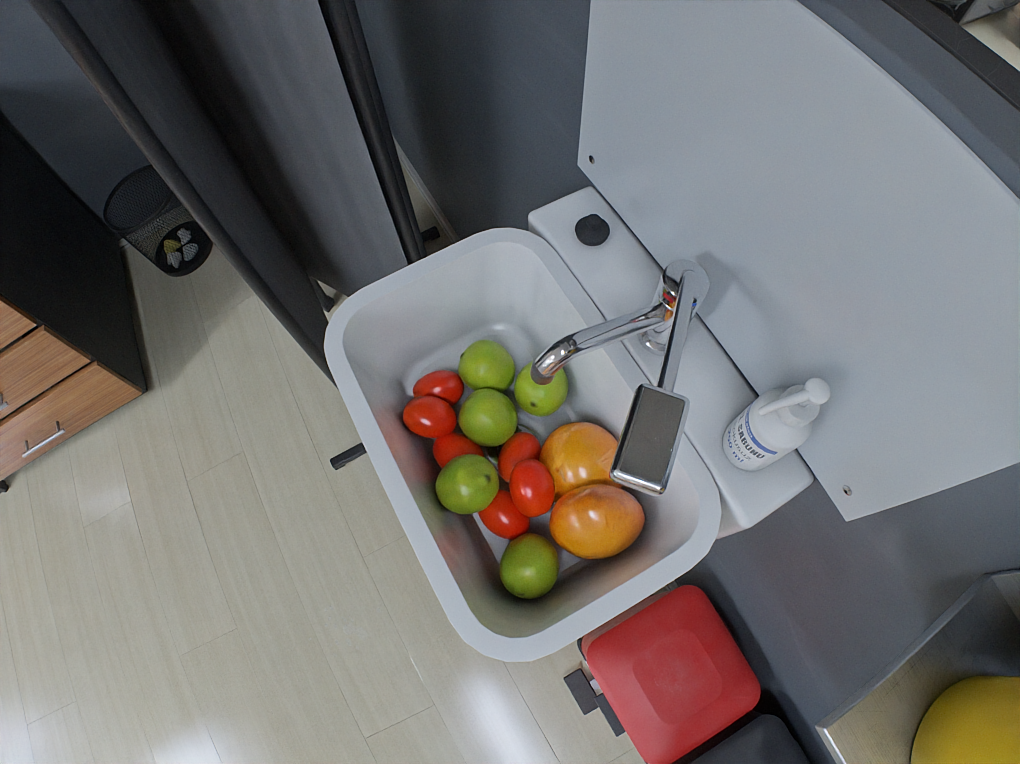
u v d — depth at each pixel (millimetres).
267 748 1151
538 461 603
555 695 1191
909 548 429
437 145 1319
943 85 233
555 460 608
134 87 452
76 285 1281
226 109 847
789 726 937
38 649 1232
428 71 1073
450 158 1267
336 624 1267
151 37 626
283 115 764
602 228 630
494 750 1147
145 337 1598
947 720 277
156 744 1146
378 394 623
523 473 587
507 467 626
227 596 1296
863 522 483
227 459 1436
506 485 662
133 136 455
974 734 249
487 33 724
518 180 924
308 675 1220
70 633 1252
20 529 1367
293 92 693
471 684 1207
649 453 340
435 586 498
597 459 595
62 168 1379
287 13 553
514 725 1168
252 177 1040
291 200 1041
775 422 439
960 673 311
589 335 481
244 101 789
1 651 1227
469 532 633
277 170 957
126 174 1535
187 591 1301
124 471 1431
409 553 1329
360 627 1263
